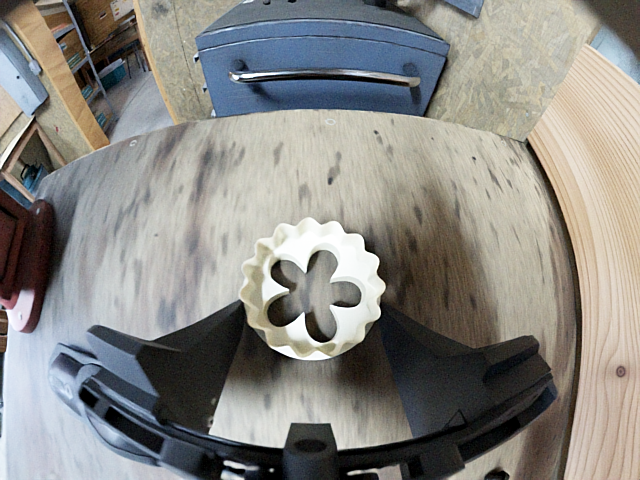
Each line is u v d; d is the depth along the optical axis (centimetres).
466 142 19.2
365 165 16.9
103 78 177.1
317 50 31.9
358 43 30.6
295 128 18.2
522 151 20.2
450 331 12.1
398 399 10.4
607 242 8.3
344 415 9.9
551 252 14.7
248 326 11.9
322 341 11.8
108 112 166.2
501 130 25.5
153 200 14.9
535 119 17.9
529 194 17.3
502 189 17.1
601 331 6.9
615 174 6.5
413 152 17.8
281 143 17.4
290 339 10.7
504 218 15.8
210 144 17.3
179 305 12.0
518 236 15.2
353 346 10.7
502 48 18.5
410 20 31.9
